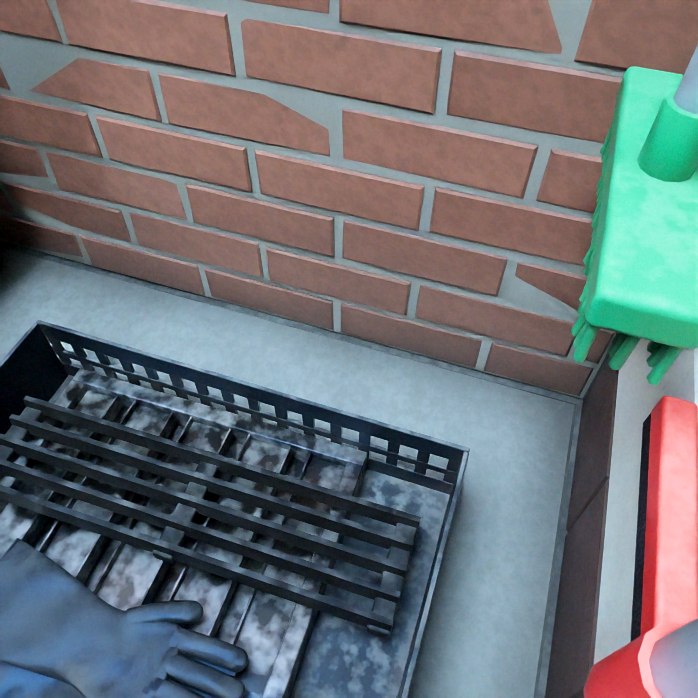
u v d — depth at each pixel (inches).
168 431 30.96
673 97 13.91
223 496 28.57
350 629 26.15
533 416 33.12
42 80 29.47
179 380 30.45
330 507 27.73
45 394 32.76
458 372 34.96
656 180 14.72
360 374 34.77
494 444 32.06
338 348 35.91
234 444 31.33
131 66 27.14
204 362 35.23
